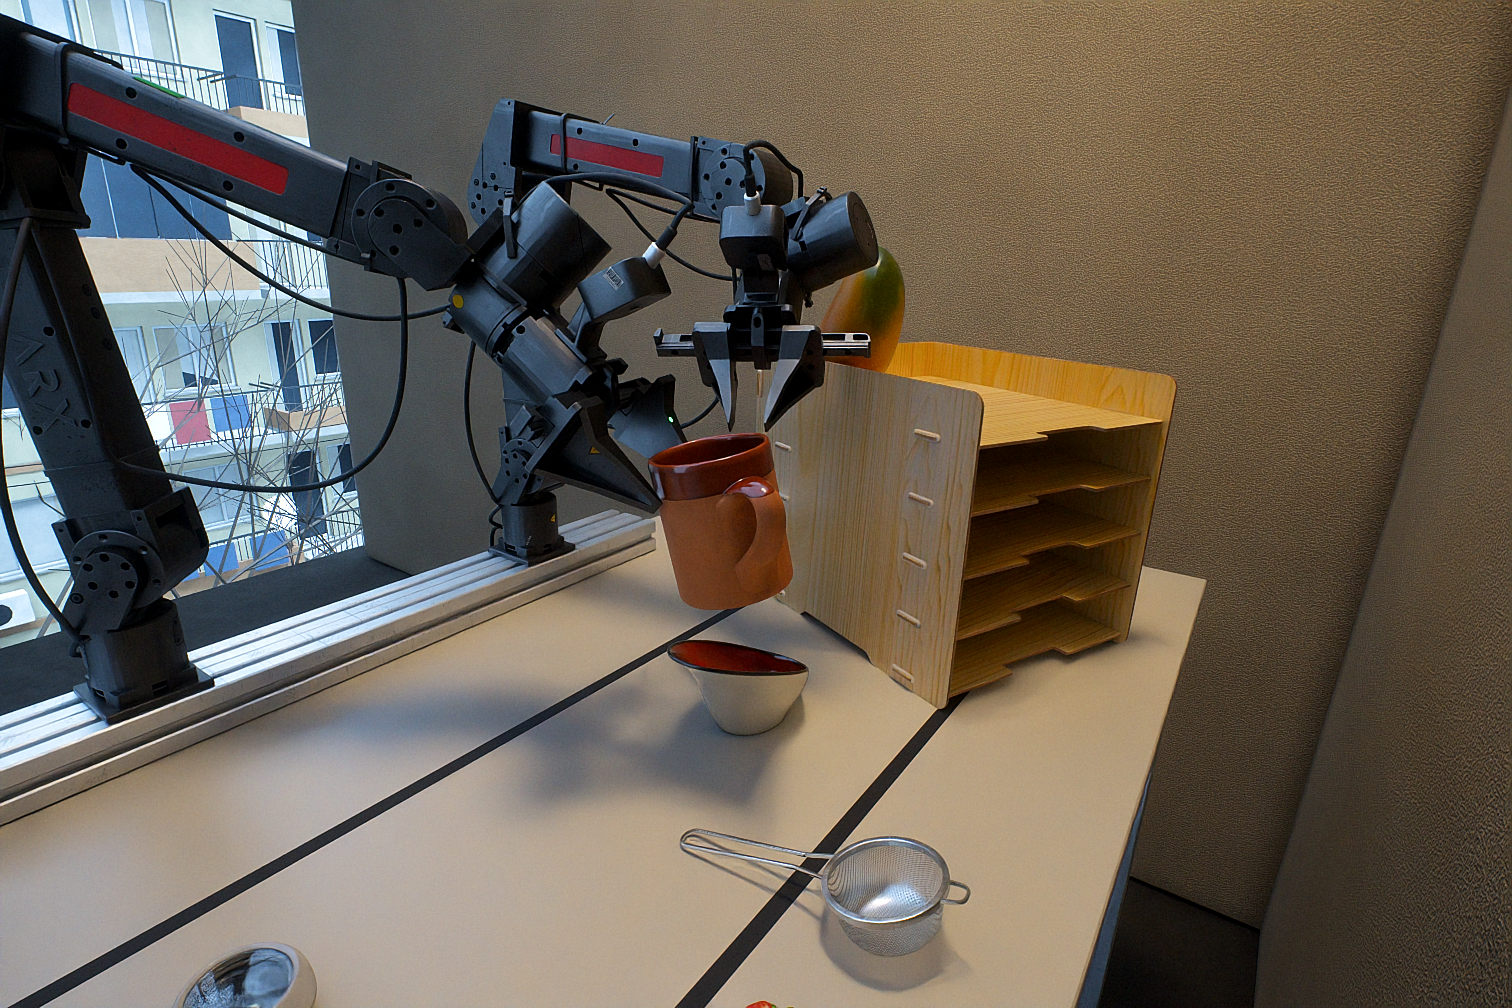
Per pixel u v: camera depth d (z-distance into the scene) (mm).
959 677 688
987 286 1374
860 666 730
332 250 488
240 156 466
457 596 762
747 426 1757
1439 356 1005
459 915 442
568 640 764
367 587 2708
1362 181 1048
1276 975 1091
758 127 1557
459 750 590
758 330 594
